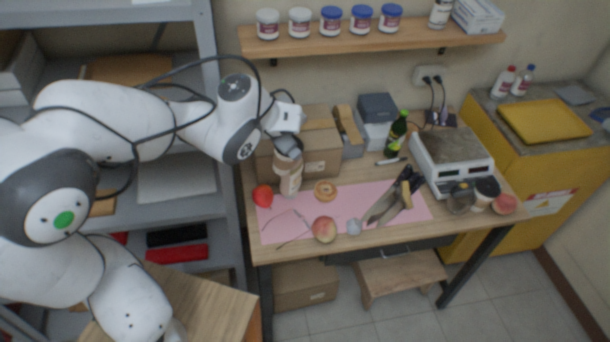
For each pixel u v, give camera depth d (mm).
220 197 1272
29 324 1584
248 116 755
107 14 710
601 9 1505
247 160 1443
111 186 1276
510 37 1516
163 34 1219
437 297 2027
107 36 1187
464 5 1283
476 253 1588
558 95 1683
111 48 1218
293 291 1769
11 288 476
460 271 1724
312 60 1406
